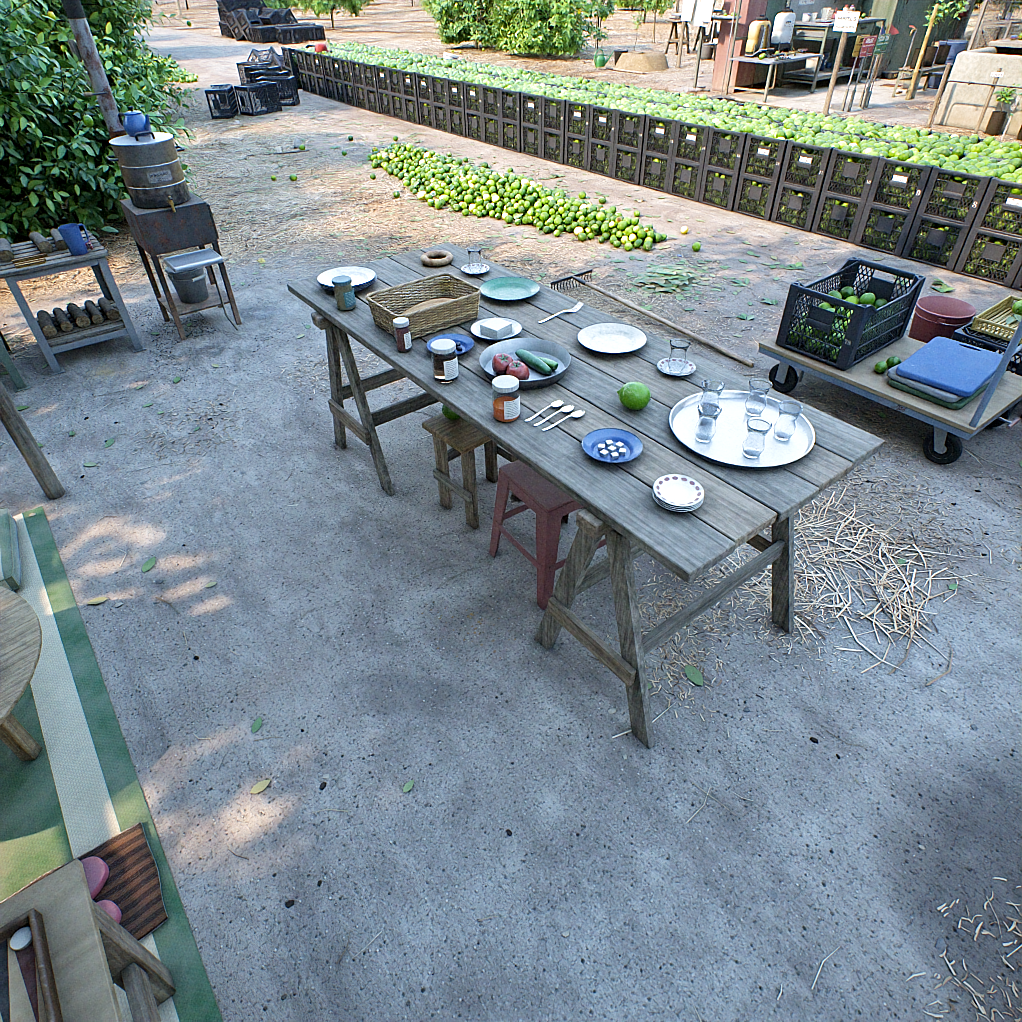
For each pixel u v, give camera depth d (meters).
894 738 1.832
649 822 1.668
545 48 14.169
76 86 4.993
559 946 1.462
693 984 1.403
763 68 10.470
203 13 28.229
